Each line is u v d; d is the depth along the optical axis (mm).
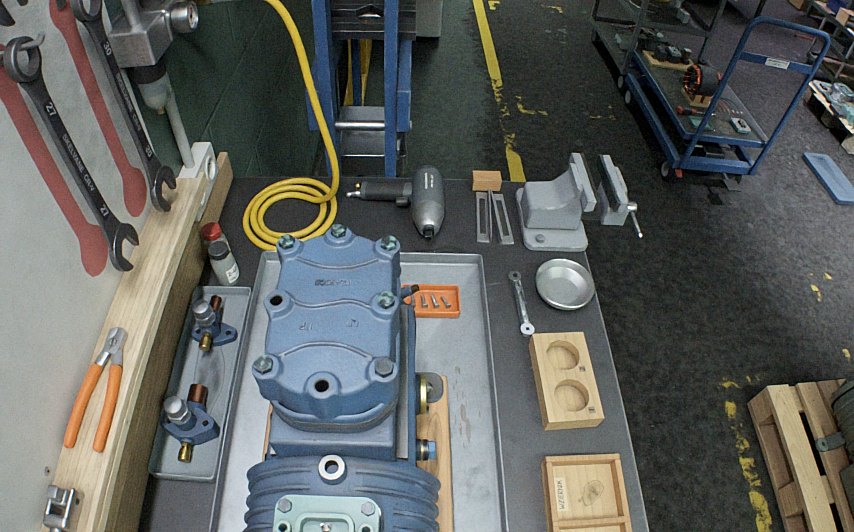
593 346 873
